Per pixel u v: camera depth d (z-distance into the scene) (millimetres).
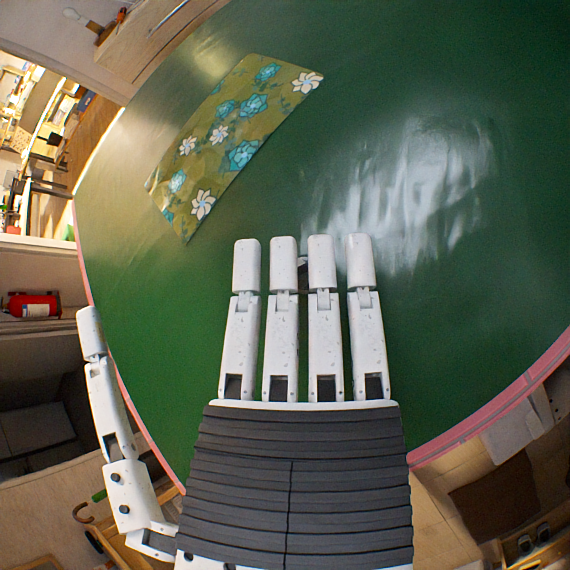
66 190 2392
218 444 72
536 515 410
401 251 170
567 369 337
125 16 350
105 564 482
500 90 124
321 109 197
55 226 2503
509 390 128
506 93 121
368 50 175
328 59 194
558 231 112
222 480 63
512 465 565
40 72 2061
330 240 125
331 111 193
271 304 120
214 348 236
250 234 222
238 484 62
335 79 191
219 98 249
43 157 2151
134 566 502
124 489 61
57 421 2080
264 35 230
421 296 163
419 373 160
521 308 128
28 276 1004
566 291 109
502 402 129
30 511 429
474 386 141
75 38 356
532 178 121
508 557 367
